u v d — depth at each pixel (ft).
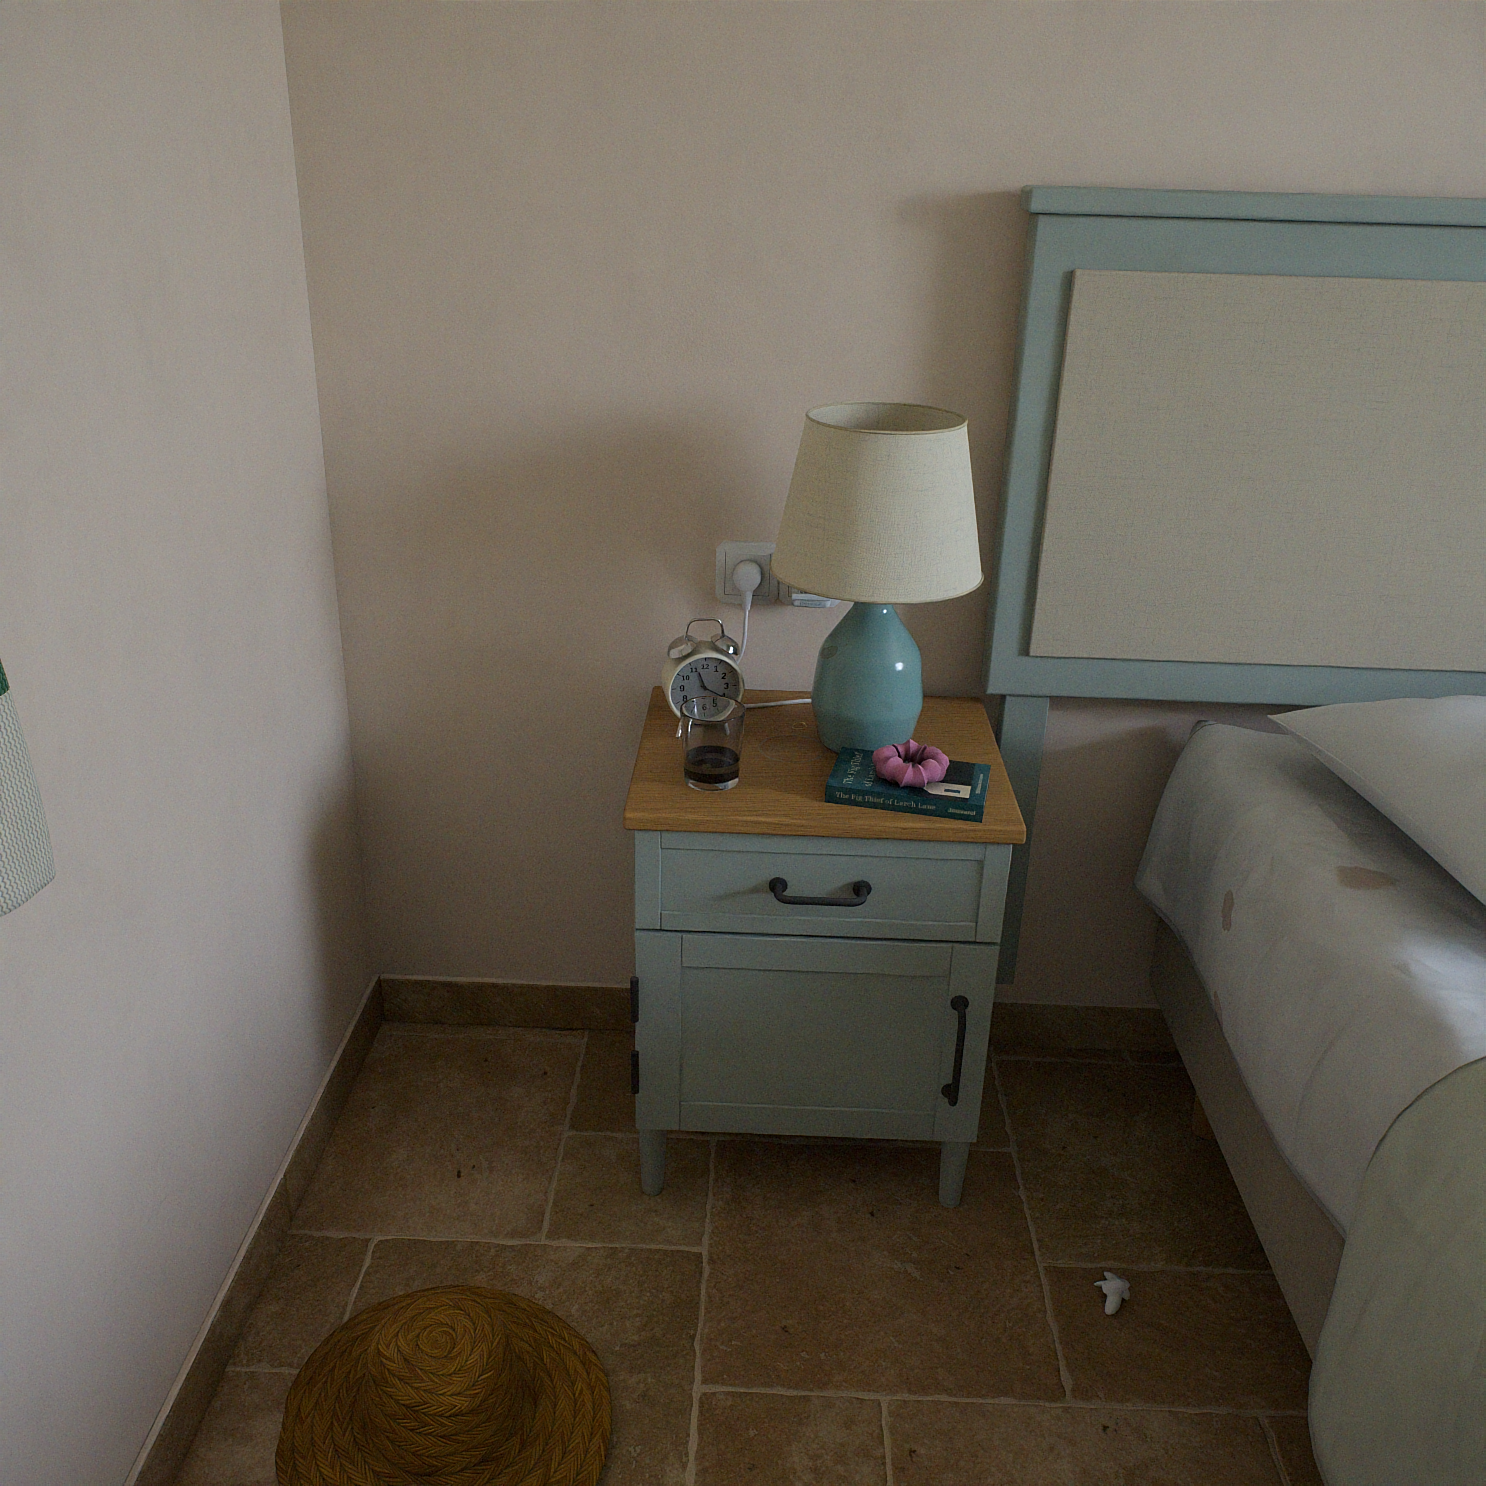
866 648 5.306
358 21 5.176
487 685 6.257
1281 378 5.382
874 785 5.113
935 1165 6.121
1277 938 4.701
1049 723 6.256
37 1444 3.762
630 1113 6.387
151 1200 4.425
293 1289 5.374
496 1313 4.823
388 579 6.065
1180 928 5.770
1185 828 5.715
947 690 6.204
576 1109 6.403
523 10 5.146
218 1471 4.645
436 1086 6.529
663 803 5.090
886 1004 5.370
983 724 5.860
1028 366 5.415
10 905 2.660
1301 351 5.339
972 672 6.166
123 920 4.157
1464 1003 3.968
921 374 5.644
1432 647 5.811
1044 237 5.221
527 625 6.134
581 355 5.651
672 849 5.117
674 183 5.375
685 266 5.499
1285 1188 4.732
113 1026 4.118
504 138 5.326
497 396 5.728
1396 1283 3.553
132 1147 4.275
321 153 5.367
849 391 5.680
